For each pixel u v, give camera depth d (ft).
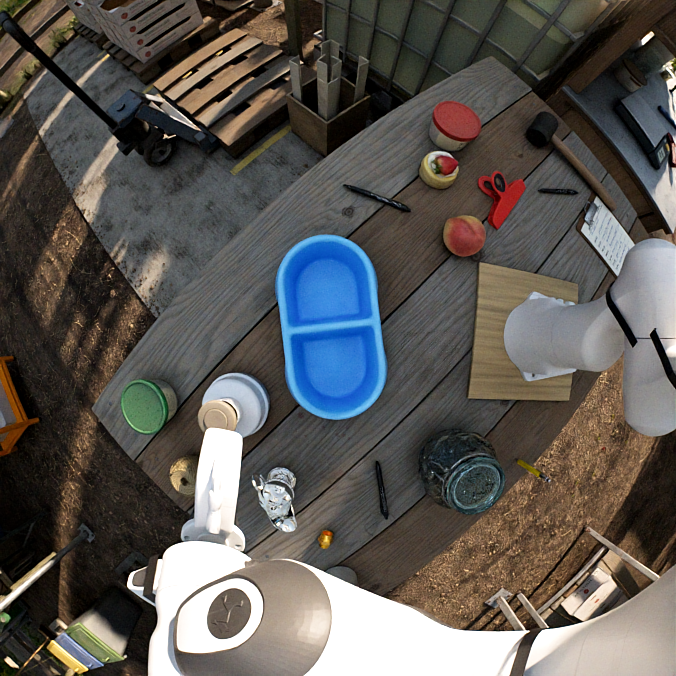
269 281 1.956
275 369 1.961
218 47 3.964
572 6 1.102
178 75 3.928
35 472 4.225
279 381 1.962
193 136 3.927
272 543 1.960
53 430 4.287
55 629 3.977
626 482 5.011
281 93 4.052
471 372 2.004
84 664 2.524
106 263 4.371
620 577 4.070
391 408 2.004
